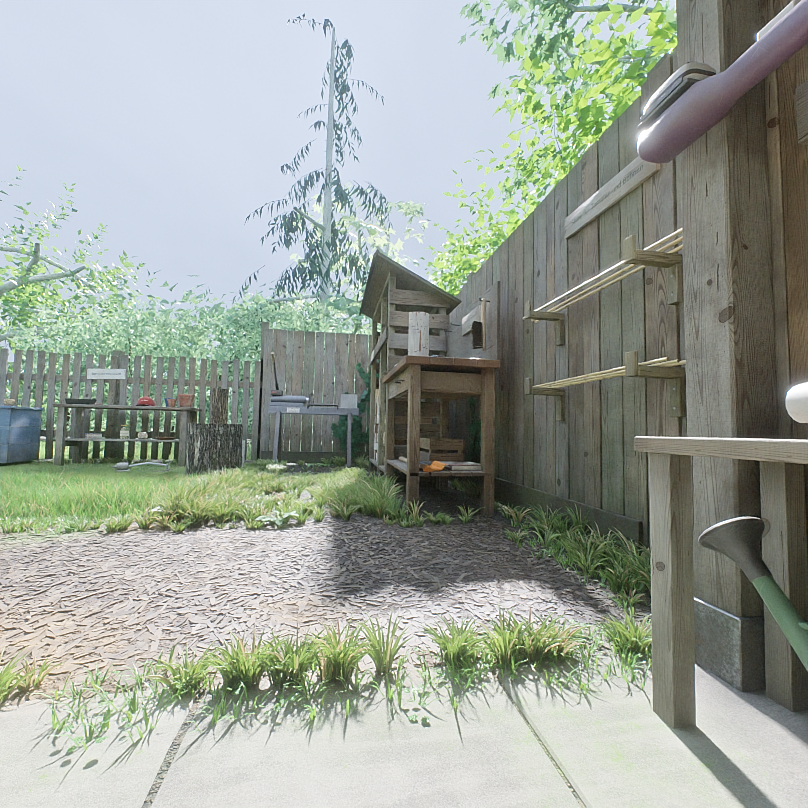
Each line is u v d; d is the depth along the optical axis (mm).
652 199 1270
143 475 3235
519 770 506
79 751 520
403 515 1841
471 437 2748
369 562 1293
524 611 964
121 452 4378
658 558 618
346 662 671
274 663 665
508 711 614
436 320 3009
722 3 748
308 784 480
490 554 1399
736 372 707
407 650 740
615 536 1317
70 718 551
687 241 804
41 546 1385
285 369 4732
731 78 645
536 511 1714
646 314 1283
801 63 699
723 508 715
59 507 1945
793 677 623
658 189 1248
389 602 999
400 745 543
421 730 571
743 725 590
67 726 539
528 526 1843
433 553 1405
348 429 4334
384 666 712
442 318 3019
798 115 682
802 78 697
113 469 3651
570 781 494
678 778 497
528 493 1977
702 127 724
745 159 737
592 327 1551
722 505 717
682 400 1129
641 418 1291
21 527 1564
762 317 724
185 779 483
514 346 2230
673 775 501
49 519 1749
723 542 609
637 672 720
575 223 1653
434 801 461
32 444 4055
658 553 619
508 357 2299
